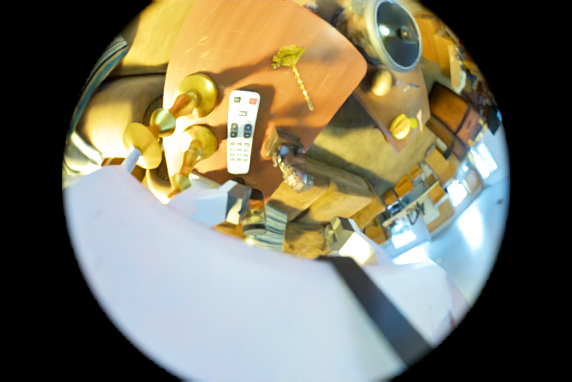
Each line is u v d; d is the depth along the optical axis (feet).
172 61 0.271
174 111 0.311
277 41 0.378
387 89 1.032
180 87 0.392
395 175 6.874
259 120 0.746
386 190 8.649
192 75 0.385
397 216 7.268
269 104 0.675
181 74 0.360
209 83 0.448
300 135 0.905
